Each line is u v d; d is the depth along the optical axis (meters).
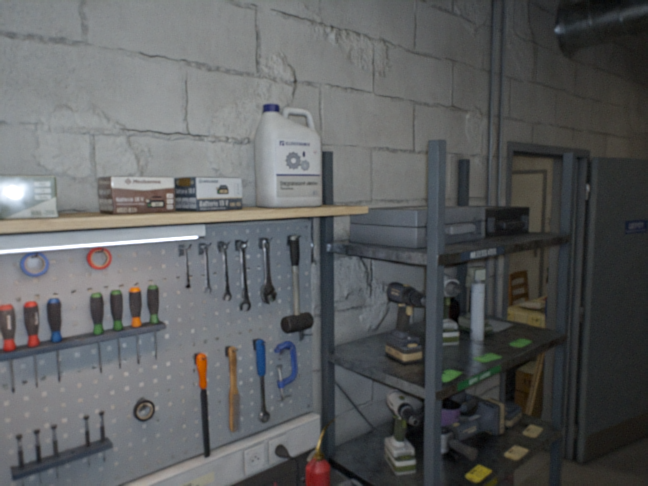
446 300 1.793
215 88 1.418
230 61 1.443
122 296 1.239
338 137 1.740
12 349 1.088
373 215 1.586
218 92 1.425
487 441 1.868
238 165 1.487
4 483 1.132
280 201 1.362
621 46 3.340
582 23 2.644
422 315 2.136
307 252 1.664
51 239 0.942
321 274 1.719
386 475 1.652
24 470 1.126
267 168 1.354
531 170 6.482
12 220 0.887
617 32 2.569
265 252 1.515
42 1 1.123
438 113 2.099
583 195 3.136
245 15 1.463
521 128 2.560
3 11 1.077
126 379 1.297
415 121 2.005
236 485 1.553
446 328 1.808
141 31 1.271
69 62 1.168
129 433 1.314
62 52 1.157
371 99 1.832
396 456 1.665
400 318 1.641
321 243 1.706
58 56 1.152
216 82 1.419
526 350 1.727
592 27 2.619
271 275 1.575
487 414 1.877
